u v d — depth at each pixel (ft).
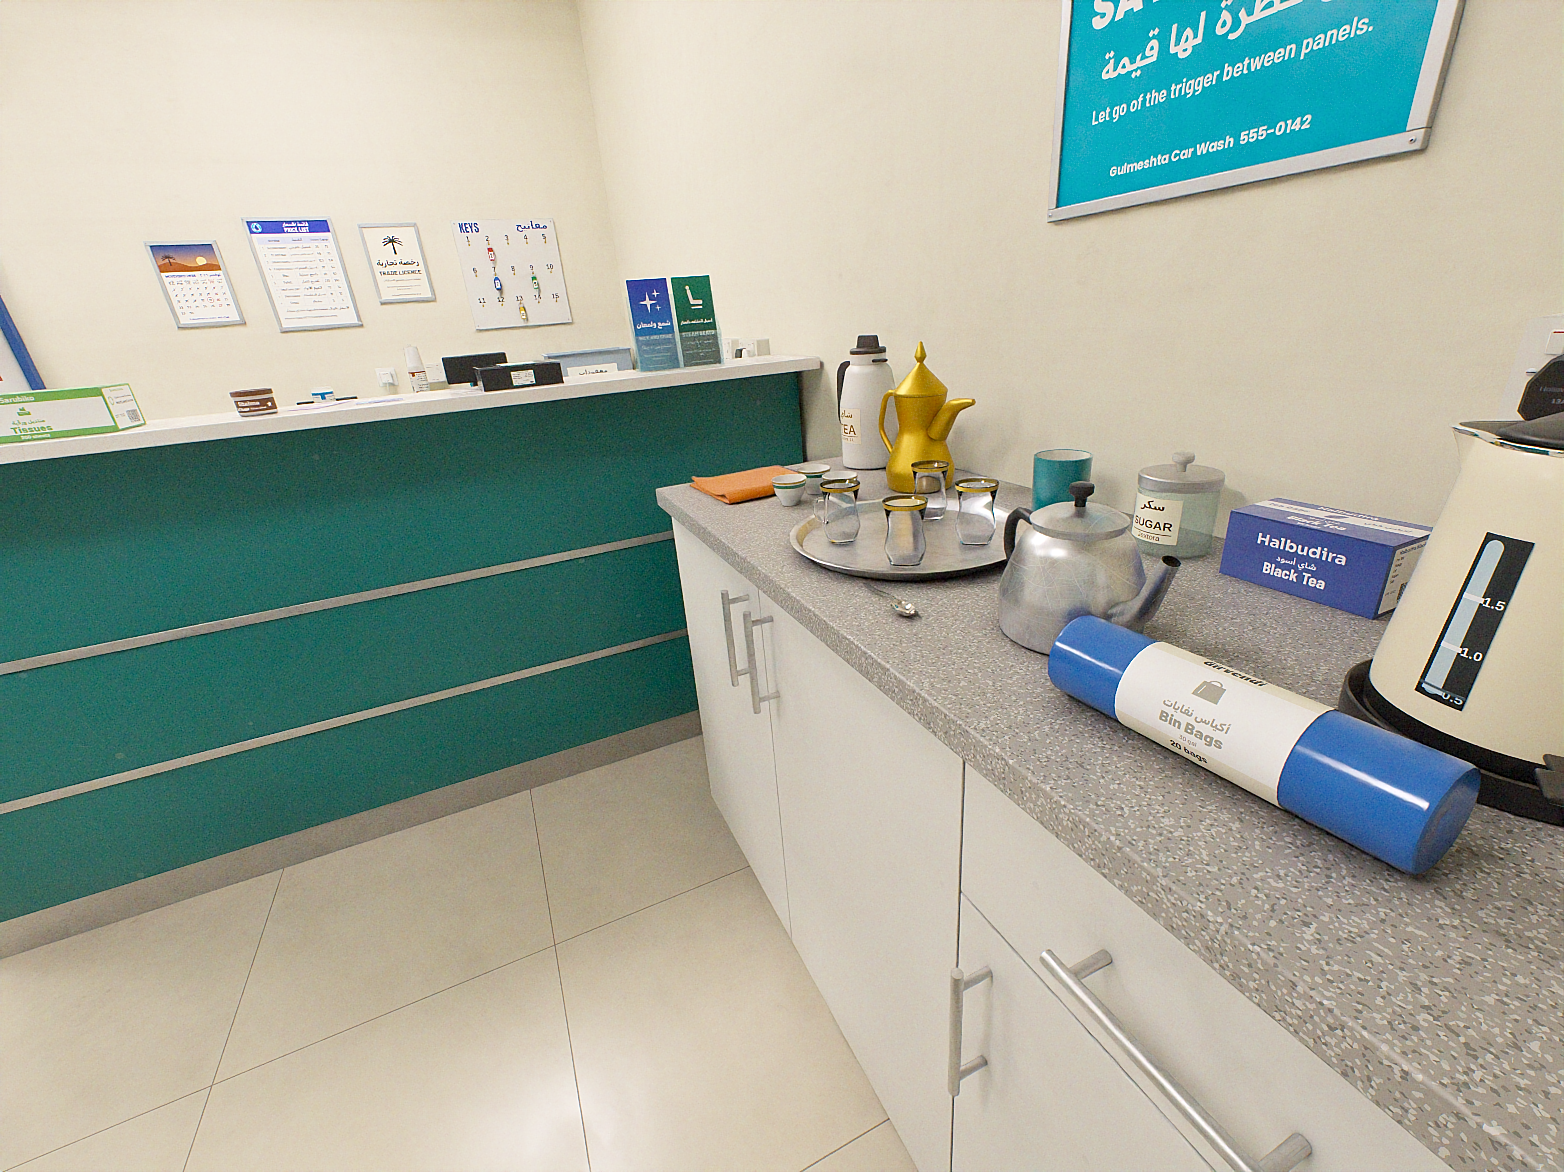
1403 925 1.143
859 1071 3.781
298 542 4.877
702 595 4.304
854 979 3.265
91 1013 4.517
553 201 10.853
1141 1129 1.606
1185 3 2.535
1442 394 2.131
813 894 3.565
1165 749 1.609
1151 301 2.929
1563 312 1.868
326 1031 4.256
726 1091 3.739
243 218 9.384
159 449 4.396
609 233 11.329
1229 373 2.699
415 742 5.690
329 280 9.991
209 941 4.982
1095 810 1.440
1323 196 2.295
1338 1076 1.128
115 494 4.379
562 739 6.244
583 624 5.969
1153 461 3.089
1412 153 2.073
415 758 5.733
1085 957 1.649
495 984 4.460
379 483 4.968
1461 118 1.963
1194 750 1.470
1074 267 3.244
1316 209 2.321
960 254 3.926
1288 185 2.379
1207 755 1.444
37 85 8.290
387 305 10.390
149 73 8.628
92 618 4.535
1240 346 2.639
